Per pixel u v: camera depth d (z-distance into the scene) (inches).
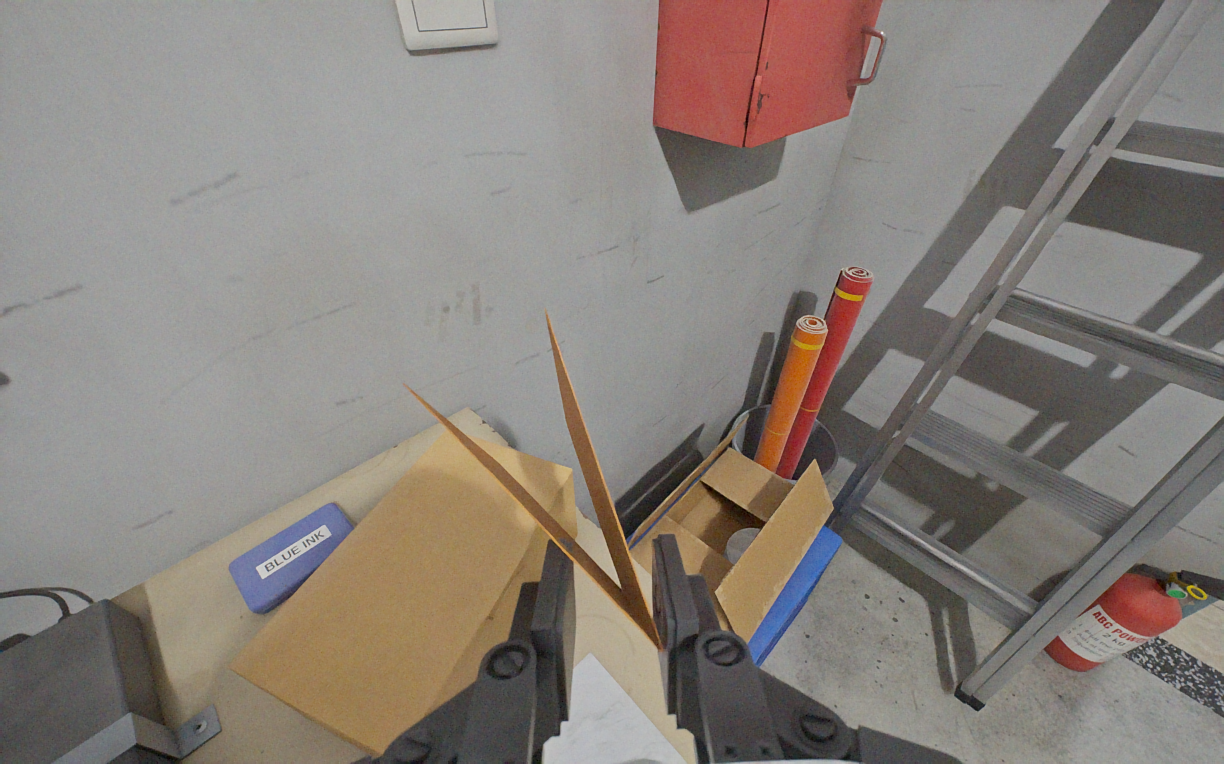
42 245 11.62
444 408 23.22
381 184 16.32
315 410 18.61
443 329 20.95
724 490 36.89
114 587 16.58
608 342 30.13
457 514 14.36
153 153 12.18
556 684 4.34
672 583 4.76
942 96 33.95
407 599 12.40
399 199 16.97
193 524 17.44
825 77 22.11
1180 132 24.69
